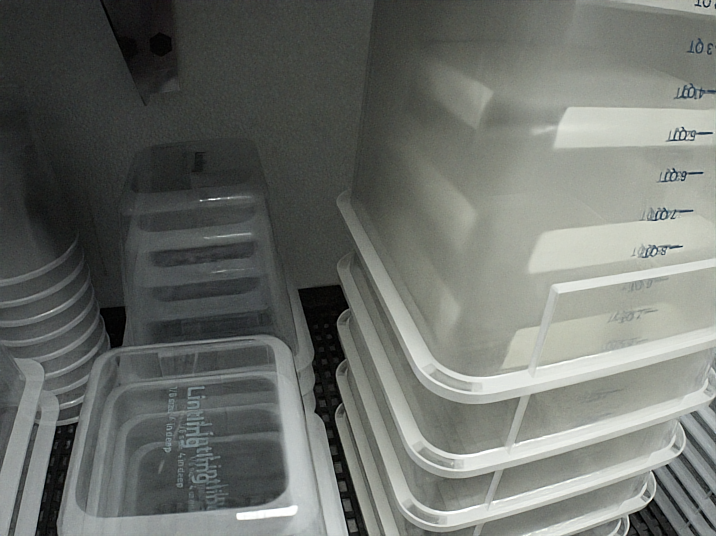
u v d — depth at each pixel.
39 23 0.430
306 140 0.546
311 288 0.640
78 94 0.472
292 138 0.542
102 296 0.593
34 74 0.452
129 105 0.489
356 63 0.514
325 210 0.594
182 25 0.461
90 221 0.543
